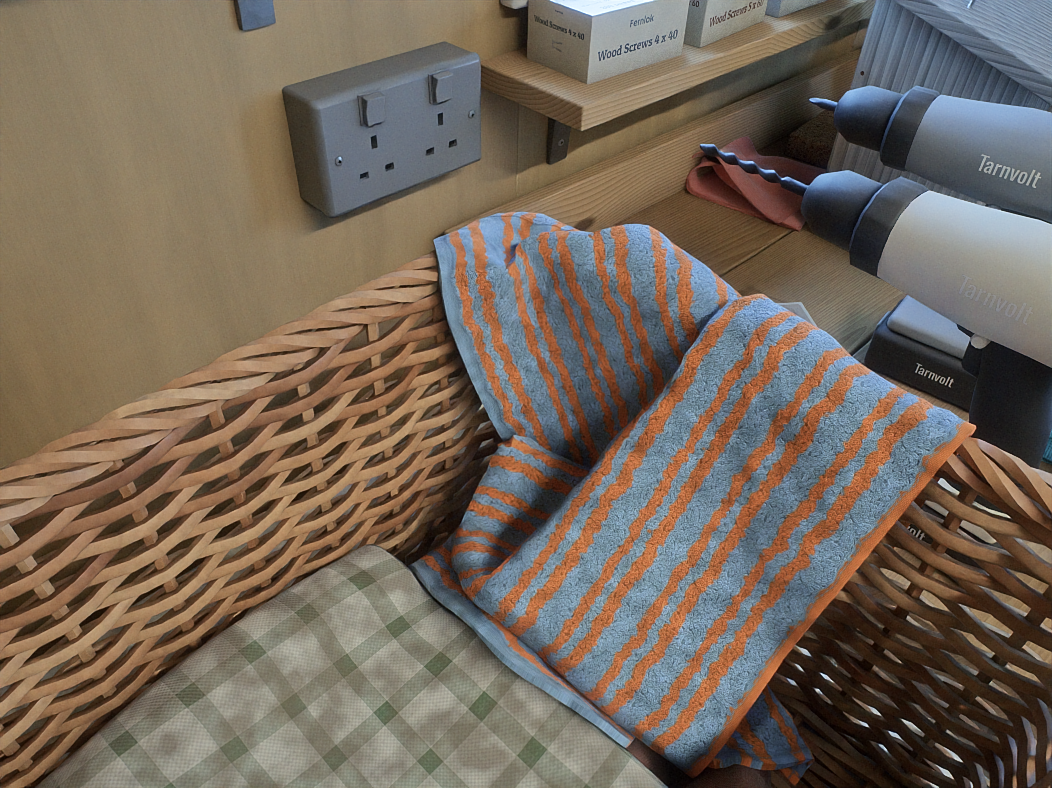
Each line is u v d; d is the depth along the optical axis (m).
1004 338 0.429
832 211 0.480
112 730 0.377
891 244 0.455
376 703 0.412
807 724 0.496
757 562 0.385
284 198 0.578
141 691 0.426
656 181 0.860
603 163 0.797
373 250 0.664
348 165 0.554
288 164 0.566
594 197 0.795
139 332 0.550
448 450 0.516
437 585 0.449
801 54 1.004
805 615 0.375
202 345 0.592
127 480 0.335
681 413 0.389
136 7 0.446
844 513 0.355
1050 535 0.323
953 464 0.335
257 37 0.504
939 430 0.333
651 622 0.398
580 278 0.423
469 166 0.693
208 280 0.568
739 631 0.394
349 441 0.450
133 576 0.657
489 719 0.405
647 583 0.399
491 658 0.422
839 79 1.048
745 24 0.716
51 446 0.317
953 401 0.642
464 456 0.538
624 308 0.416
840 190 0.478
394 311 0.414
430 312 0.753
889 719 0.446
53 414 0.535
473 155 0.633
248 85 0.516
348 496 0.463
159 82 0.476
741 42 0.692
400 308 0.425
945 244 0.433
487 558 0.430
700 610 0.398
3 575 0.569
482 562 0.428
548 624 0.396
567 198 0.765
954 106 0.554
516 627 0.407
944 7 0.635
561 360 0.458
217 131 0.517
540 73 0.623
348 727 0.402
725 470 0.385
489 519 0.459
